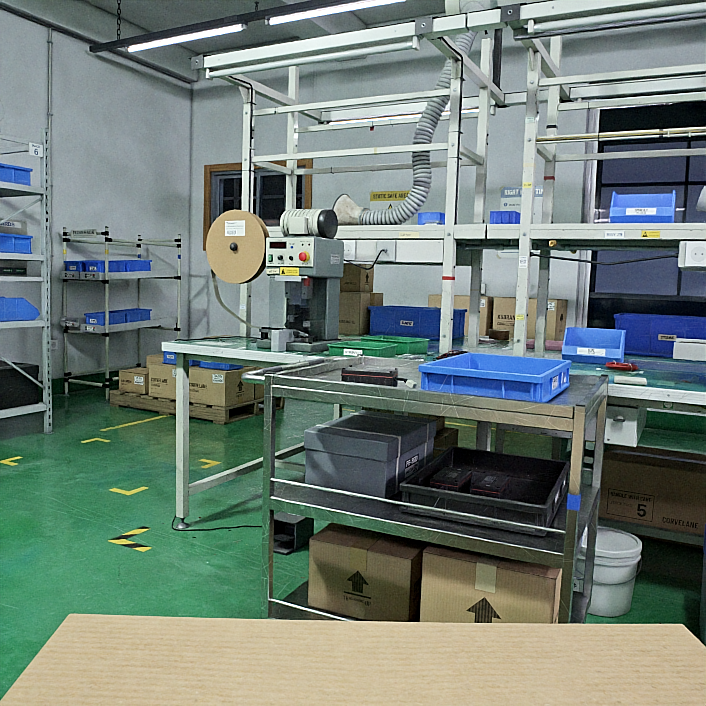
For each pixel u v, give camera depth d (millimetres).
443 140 5838
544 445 4547
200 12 5892
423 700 852
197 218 7189
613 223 2341
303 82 6448
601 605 2162
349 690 872
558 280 5474
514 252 5624
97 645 941
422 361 2137
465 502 1598
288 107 2935
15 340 5475
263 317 6883
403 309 3338
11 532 2710
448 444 3476
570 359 2491
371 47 2374
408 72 5939
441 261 2649
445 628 1027
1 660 1802
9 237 4136
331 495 1785
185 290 7266
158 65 6529
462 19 2194
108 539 2683
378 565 1758
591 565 1950
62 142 5722
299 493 1793
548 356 2677
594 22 2020
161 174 6806
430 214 2893
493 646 976
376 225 2772
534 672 910
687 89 2752
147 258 6729
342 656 947
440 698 855
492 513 1572
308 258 2525
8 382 4198
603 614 2165
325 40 2437
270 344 2605
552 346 2950
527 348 2989
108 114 6138
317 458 1842
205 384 4955
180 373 2768
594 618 2156
